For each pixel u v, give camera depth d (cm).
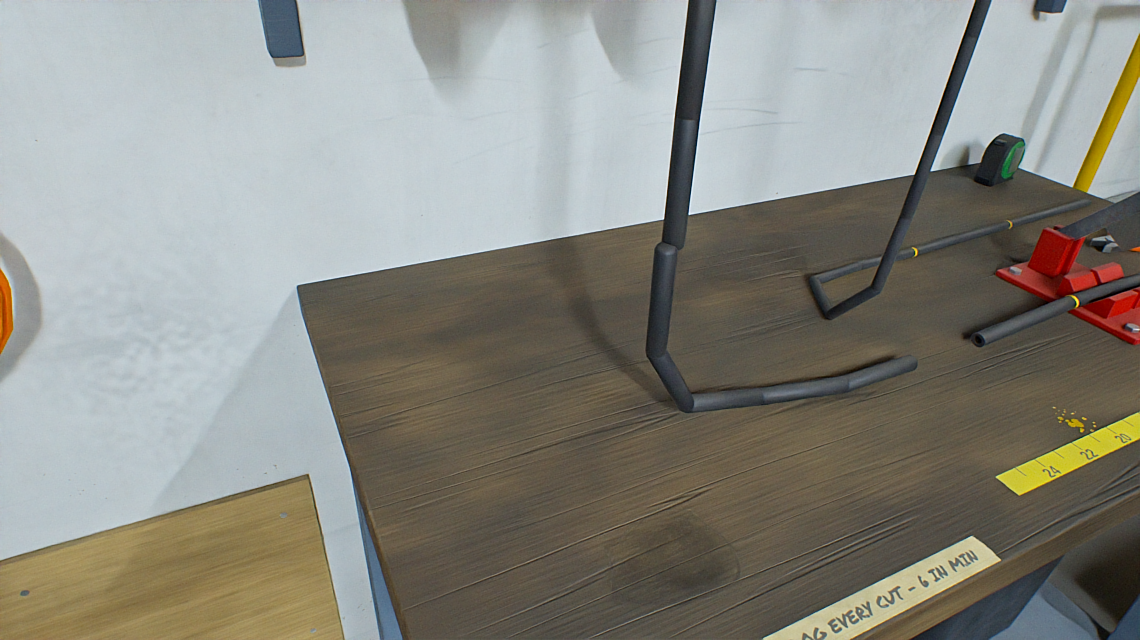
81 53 61.1
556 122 84.9
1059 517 54.6
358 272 82.9
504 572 48.2
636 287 82.3
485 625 44.8
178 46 64.0
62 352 72.5
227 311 78.1
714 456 58.8
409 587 46.9
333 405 63.0
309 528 96.7
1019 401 66.9
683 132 43.4
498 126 81.8
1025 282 85.7
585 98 85.0
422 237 84.4
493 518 52.2
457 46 75.2
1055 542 53.7
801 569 49.5
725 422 62.5
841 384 65.7
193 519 87.6
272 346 82.6
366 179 77.9
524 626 44.8
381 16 70.4
